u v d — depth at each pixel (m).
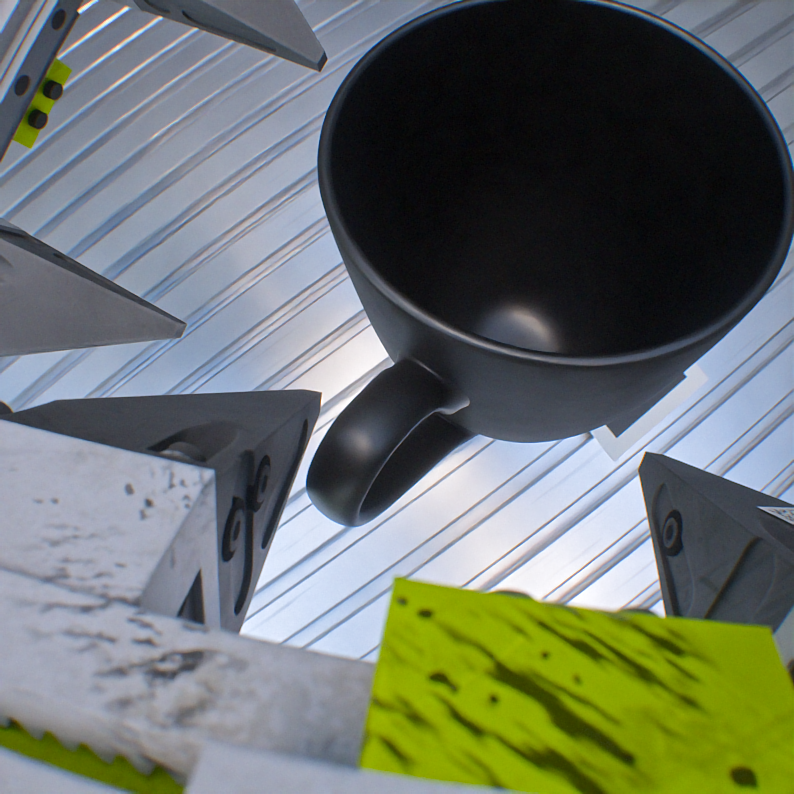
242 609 0.090
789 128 0.378
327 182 0.104
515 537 0.341
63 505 0.057
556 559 0.337
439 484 0.349
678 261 0.147
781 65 0.381
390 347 0.125
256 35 0.146
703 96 0.118
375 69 0.117
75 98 0.417
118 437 0.075
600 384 0.097
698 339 0.090
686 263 0.143
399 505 0.361
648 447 0.356
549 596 0.345
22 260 0.135
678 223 0.144
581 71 0.134
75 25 0.431
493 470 0.348
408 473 0.138
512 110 0.148
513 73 0.137
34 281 0.137
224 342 0.373
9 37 0.136
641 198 0.154
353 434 0.101
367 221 0.137
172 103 0.408
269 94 0.403
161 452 0.072
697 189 0.133
